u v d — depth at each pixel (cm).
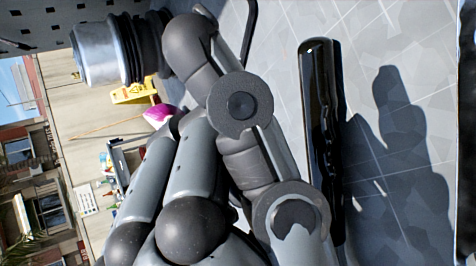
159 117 37.7
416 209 14.1
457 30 9.7
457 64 10.0
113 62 34.1
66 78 439.6
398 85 13.2
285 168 8.3
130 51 34.2
